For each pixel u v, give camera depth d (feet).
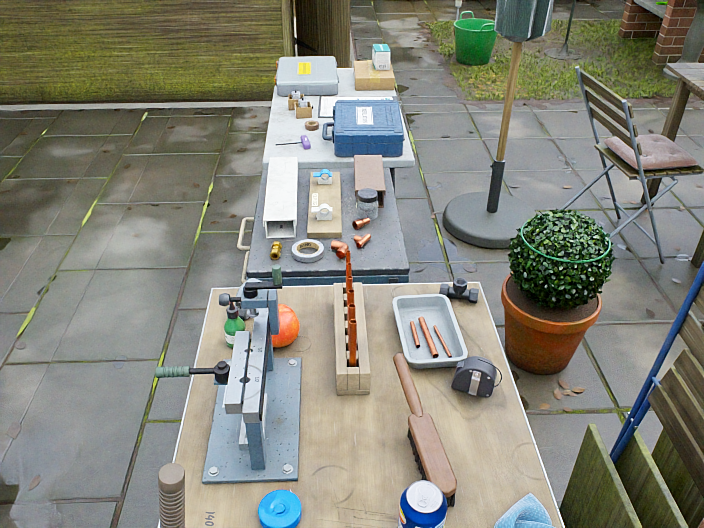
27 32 13.892
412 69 16.996
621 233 10.348
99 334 8.317
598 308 7.224
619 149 9.128
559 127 13.849
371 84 8.846
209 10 13.771
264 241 5.311
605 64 17.180
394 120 7.266
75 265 9.591
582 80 9.039
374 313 4.311
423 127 13.845
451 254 9.837
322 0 15.032
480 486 3.200
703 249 9.341
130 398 7.405
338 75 9.415
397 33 19.801
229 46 14.240
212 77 14.641
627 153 8.990
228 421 3.509
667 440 5.445
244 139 13.319
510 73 9.064
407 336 4.109
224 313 4.310
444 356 3.957
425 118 14.257
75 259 9.721
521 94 15.324
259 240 5.323
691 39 15.818
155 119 14.209
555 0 23.349
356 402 3.657
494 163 9.905
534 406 7.311
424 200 11.214
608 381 7.629
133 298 8.937
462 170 12.170
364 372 3.605
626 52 18.117
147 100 14.947
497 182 10.041
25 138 13.358
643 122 14.072
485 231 9.993
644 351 8.056
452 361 3.803
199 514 3.071
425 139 13.348
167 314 8.651
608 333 8.336
